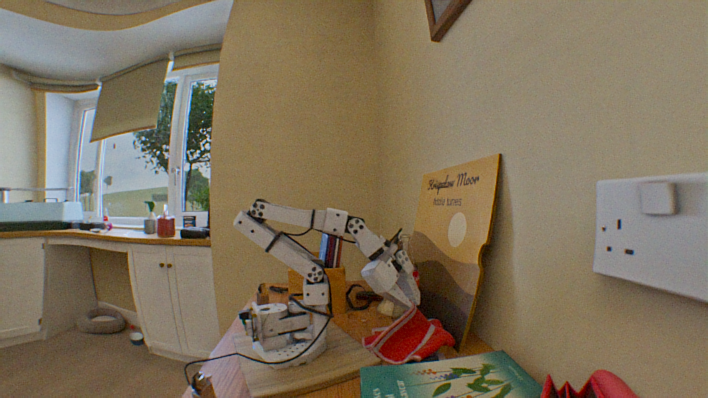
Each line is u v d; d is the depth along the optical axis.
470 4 0.382
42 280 1.081
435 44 0.563
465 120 0.467
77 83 1.378
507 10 0.284
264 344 0.331
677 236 0.107
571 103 0.216
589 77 0.173
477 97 0.419
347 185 1.210
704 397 0.122
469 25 0.405
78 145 1.600
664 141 0.124
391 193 1.018
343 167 1.208
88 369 0.885
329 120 1.203
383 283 0.355
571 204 0.234
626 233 0.131
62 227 1.140
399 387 0.256
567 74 0.209
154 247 1.210
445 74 0.531
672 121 0.122
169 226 1.265
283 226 1.176
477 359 0.292
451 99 0.515
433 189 0.593
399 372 0.286
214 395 0.230
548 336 0.244
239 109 1.155
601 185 0.163
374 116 1.227
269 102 1.172
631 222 0.127
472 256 0.388
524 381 0.215
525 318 0.299
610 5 0.147
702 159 0.114
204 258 1.252
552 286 0.256
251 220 0.339
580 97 0.197
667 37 0.126
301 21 1.190
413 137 0.758
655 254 0.114
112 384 0.813
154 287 1.211
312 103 1.195
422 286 0.545
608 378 0.132
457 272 0.421
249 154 1.160
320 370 0.313
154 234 1.350
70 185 1.568
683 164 0.118
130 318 1.494
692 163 0.116
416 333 0.389
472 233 0.402
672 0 0.127
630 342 0.139
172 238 1.222
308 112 1.192
